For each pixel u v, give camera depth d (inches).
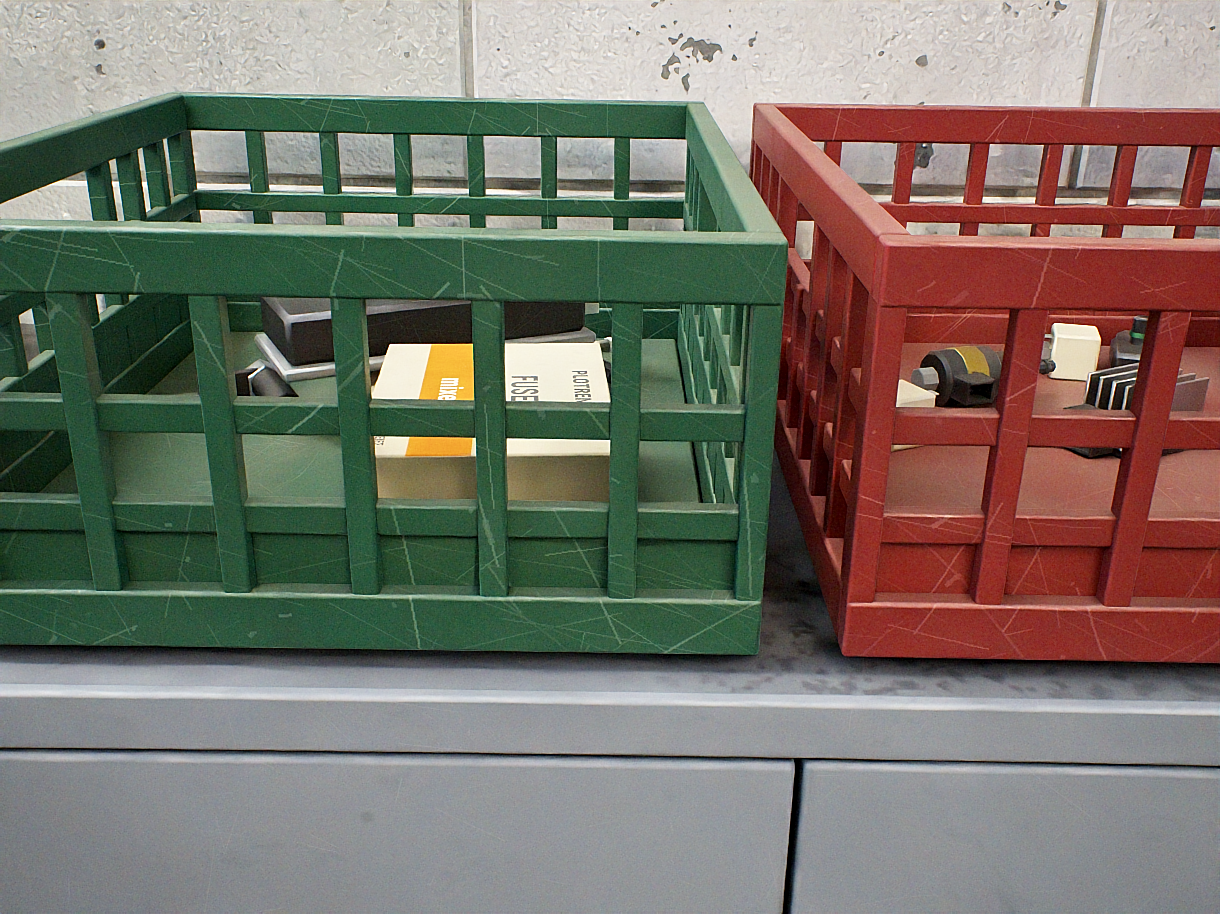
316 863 17.81
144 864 17.83
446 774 17.20
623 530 16.58
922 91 30.75
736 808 17.41
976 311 31.11
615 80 30.66
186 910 18.16
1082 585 17.22
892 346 15.56
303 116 29.22
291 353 23.29
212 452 16.15
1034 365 15.65
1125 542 16.63
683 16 30.07
